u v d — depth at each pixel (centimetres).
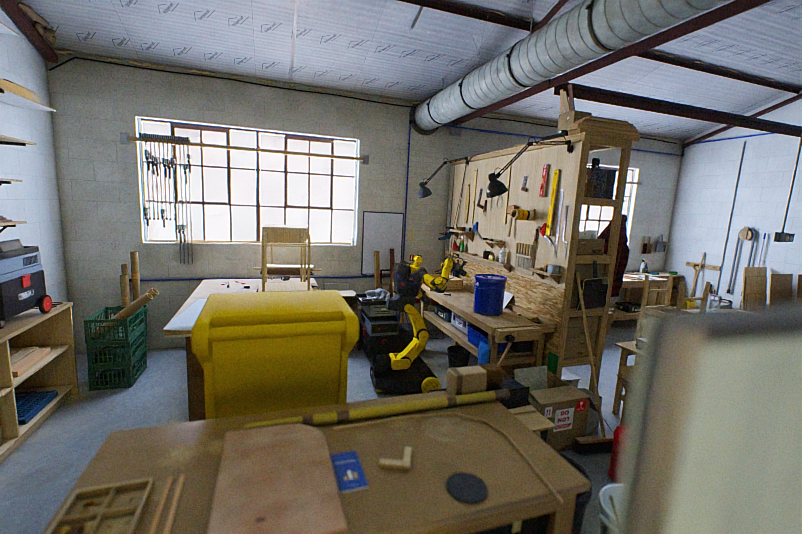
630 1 212.7
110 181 431.3
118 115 423.6
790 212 558.2
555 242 351.9
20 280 283.3
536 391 312.7
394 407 183.1
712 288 657.0
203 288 420.2
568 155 336.9
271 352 207.5
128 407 341.4
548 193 361.2
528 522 152.5
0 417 271.2
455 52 433.2
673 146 693.6
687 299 400.5
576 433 310.7
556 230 350.6
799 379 44.8
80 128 414.8
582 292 343.5
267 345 206.1
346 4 359.4
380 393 389.2
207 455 149.4
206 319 189.9
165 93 434.2
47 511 227.1
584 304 352.4
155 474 137.9
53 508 229.5
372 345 458.4
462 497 133.3
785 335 34.9
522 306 399.2
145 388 376.1
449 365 451.7
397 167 535.2
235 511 117.3
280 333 194.8
